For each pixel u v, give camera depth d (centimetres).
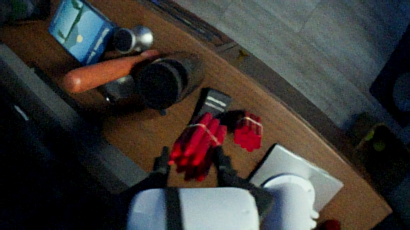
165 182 24.6
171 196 19.2
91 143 55.1
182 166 26.3
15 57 64.1
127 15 52.1
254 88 45.5
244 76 45.8
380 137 78.2
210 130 29.7
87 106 65.1
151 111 57.0
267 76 65.7
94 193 49.5
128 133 61.8
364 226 41.3
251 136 38.3
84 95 64.4
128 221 17.6
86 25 55.9
